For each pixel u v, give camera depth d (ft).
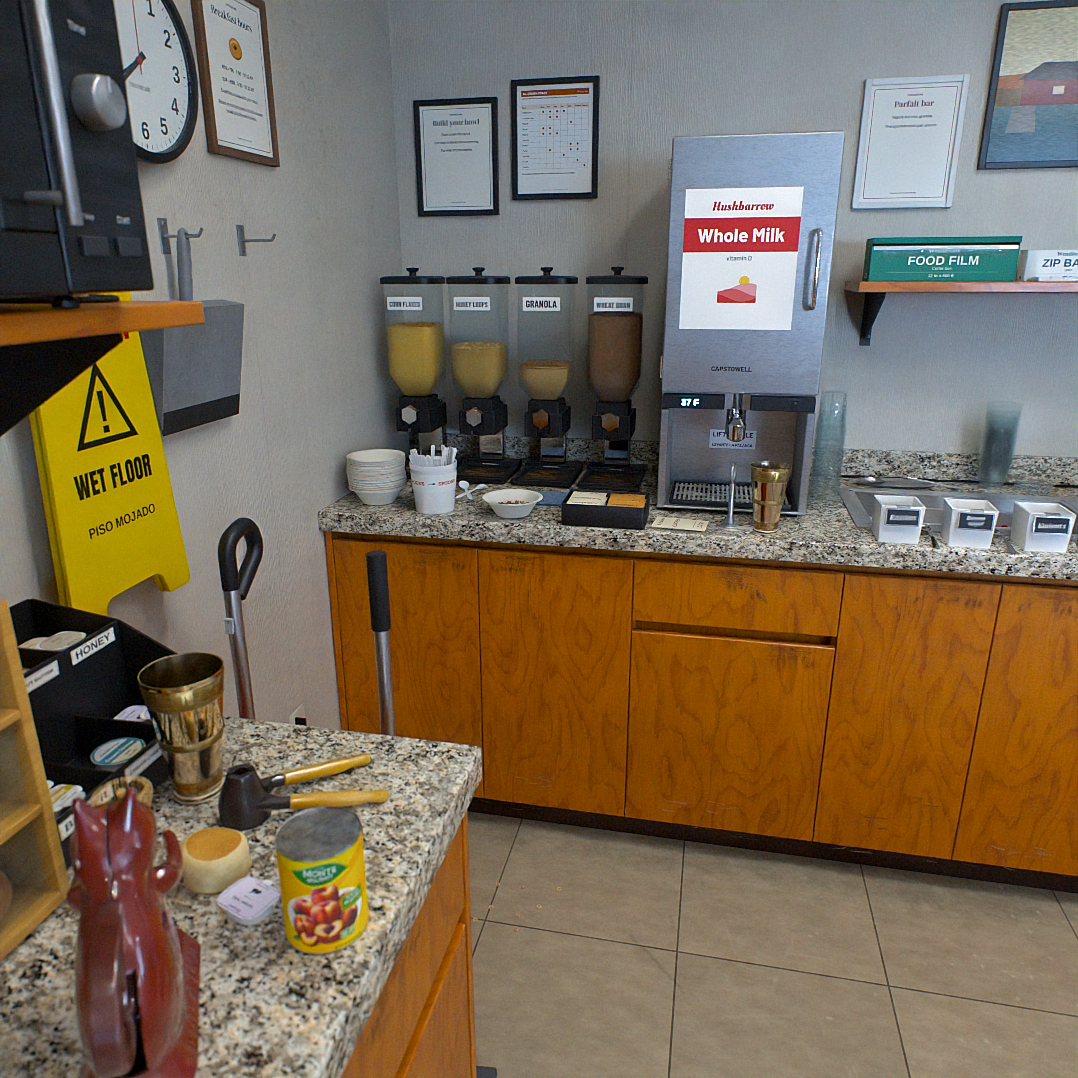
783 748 6.657
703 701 6.681
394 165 7.946
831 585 6.166
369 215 7.459
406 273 8.300
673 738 6.842
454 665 7.075
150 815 2.116
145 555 4.462
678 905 6.639
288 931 2.434
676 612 6.495
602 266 7.879
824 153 5.709
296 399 6.365
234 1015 2.214
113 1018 1.764
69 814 2.739
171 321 2.840
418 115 7.765
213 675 2.964
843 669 6.347
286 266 6.094
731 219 5.959
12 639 2.326
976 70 6.784
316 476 6.769
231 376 5.230
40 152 2.132
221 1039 2.145
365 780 3.231
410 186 8.031
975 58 6.760
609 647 6.711
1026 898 6.699
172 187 4.787
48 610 3.612
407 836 2.911
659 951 6.192
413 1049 3.078
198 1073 2.054
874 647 6.242
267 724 3.632
